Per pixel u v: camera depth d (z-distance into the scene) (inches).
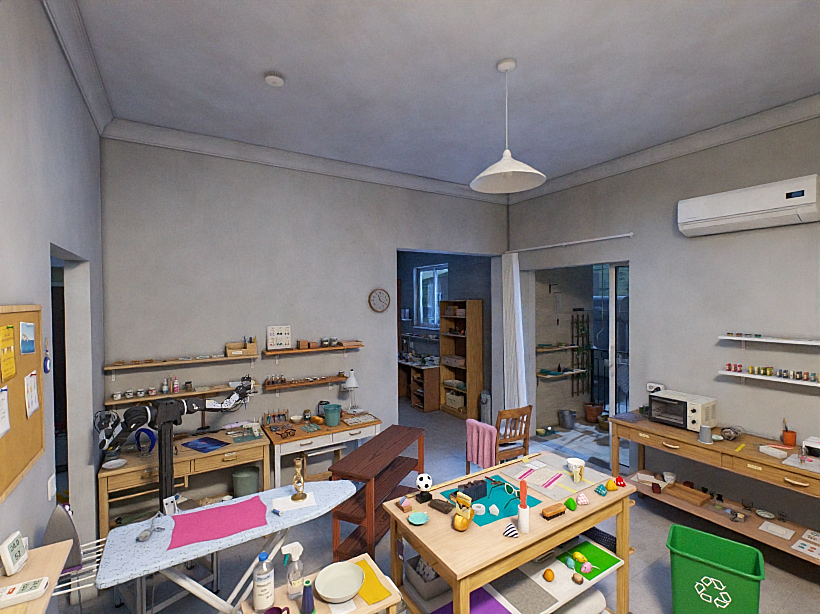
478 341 229.68
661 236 135.62
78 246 82.73
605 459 172.00
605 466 164.59
